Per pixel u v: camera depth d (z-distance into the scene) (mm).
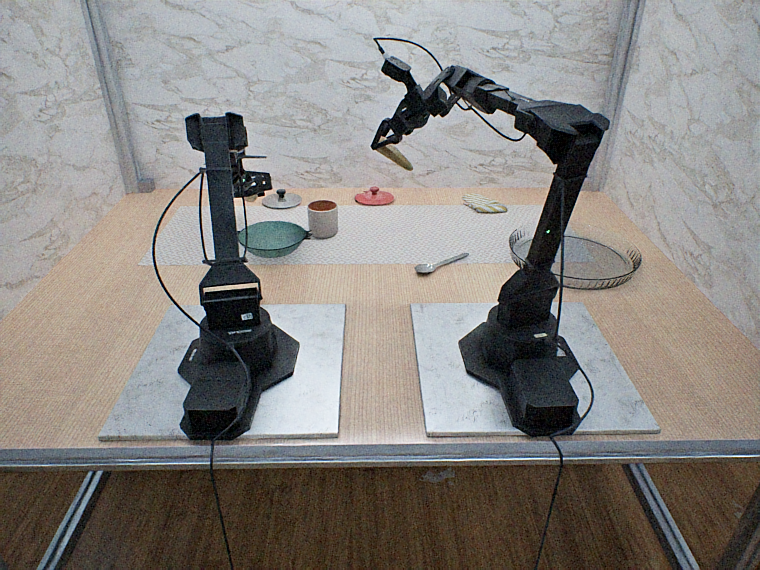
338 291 1251
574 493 1691
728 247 1163
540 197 1735
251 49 1580
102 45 1530
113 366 1023
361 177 1780
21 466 889
